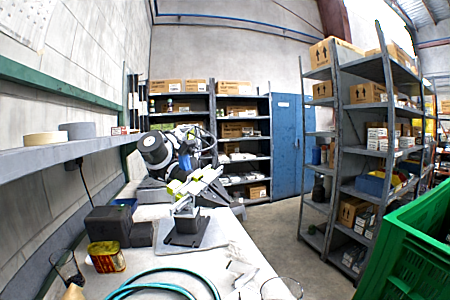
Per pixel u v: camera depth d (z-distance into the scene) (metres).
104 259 0.342
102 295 0.266
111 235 0.454
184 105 2.562
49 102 0.405
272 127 2.732
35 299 0.142
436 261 0.254
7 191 0.194
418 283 0.304
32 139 0.202
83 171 0.657
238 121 3.036
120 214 0.488
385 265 0.487
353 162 1.333
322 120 3.595
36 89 0.324
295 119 2.834
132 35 1.418
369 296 0.512
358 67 1.040
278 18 3.069
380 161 1.400
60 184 0.462
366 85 1.038
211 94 2.397
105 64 0.895
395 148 0.882
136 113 1.420
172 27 2.526
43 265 0.241
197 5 2.589
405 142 0.985
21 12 0.147
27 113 0.293
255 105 3.099
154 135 0.370
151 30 2.462
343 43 1.281
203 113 2.399
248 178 2.726
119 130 0.764
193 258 0.471
